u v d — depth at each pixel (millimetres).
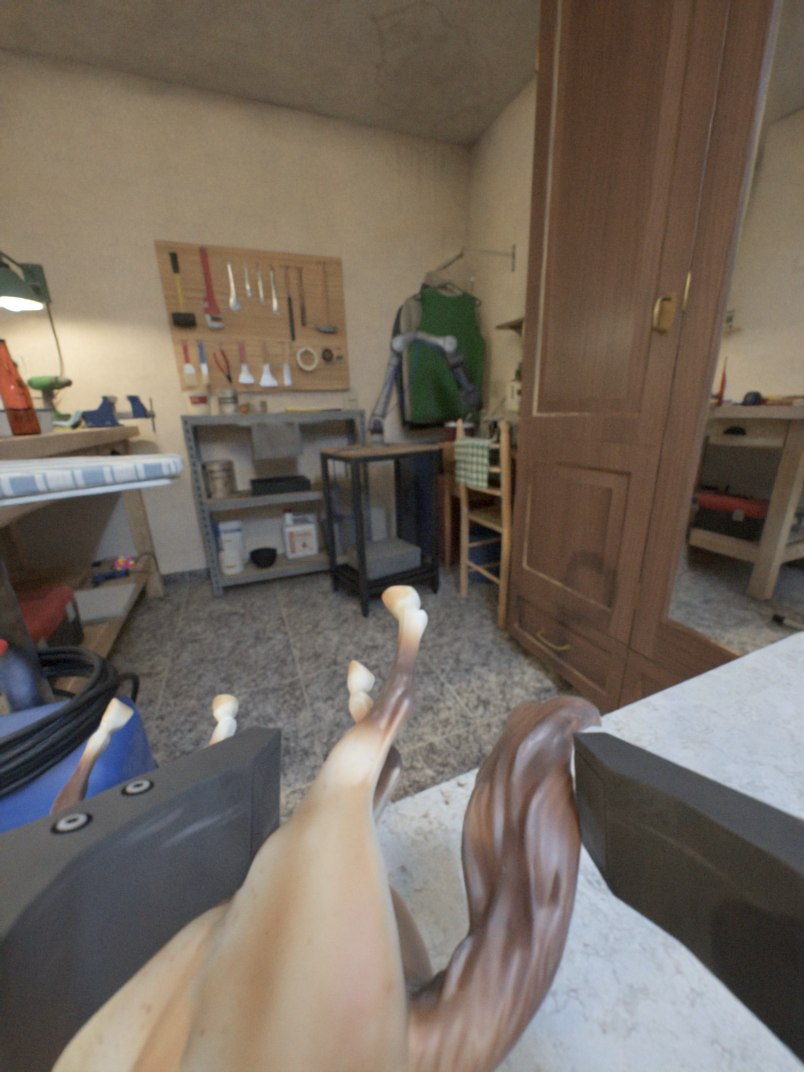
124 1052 72
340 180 2050
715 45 670
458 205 2300
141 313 1900
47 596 1170
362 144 2042
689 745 233
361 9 1427
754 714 254
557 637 1275
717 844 64
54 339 1808
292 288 2081
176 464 548
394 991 68
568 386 1084
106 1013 76
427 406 2207
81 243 1753
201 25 1463
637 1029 127
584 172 940
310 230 2063
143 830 67
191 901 76
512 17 1474
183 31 1483
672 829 72
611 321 935
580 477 1096
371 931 72
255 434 1907
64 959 54
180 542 2246
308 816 90
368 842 84
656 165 791
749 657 315
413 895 166
